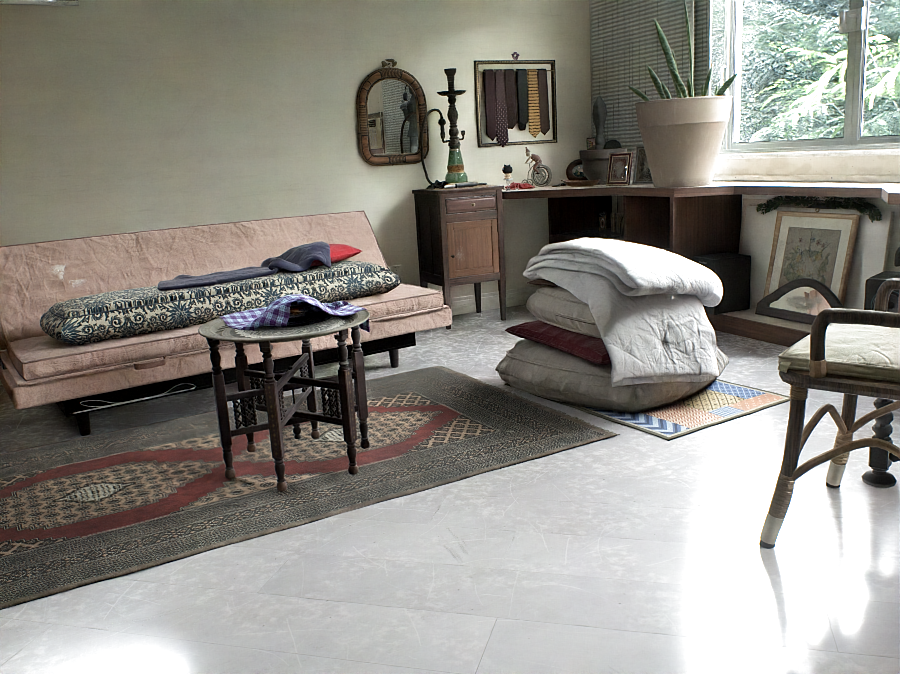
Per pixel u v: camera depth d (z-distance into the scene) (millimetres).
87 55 4020
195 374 3280
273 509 2432
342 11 4535
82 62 4016
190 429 3215
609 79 5149
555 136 5262
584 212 5459
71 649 1790
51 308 3251
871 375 1832
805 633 1692
